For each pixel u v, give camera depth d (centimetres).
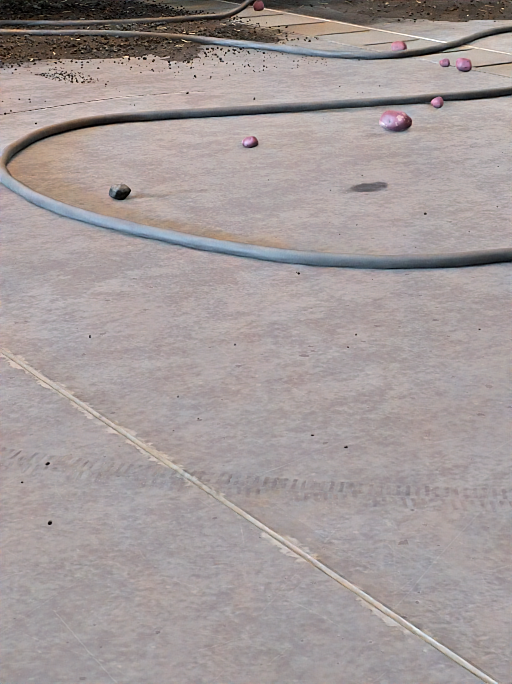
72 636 135.2
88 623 137.5
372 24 577.4
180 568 148.5
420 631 137.2
